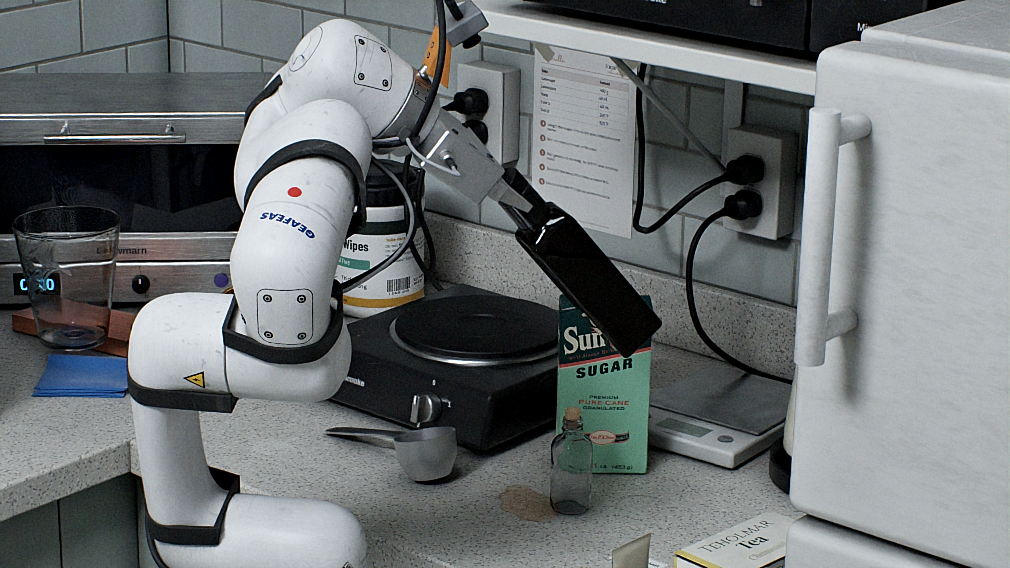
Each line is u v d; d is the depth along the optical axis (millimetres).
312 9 2786
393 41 2706
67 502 2231
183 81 2688
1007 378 1508
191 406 1689
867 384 1585
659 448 2224
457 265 2698
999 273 1493
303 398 1673
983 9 1668
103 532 2280
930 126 1501
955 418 1543
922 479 1573
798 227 2380
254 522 1774
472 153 1784
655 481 2145
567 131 2558
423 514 2062
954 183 1499
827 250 1516
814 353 1539
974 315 1513
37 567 2218
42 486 2146
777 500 2106
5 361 2429
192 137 2533
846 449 1610
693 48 1937
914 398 1561
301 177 1644
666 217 2321
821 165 1495
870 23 1819
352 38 1754
